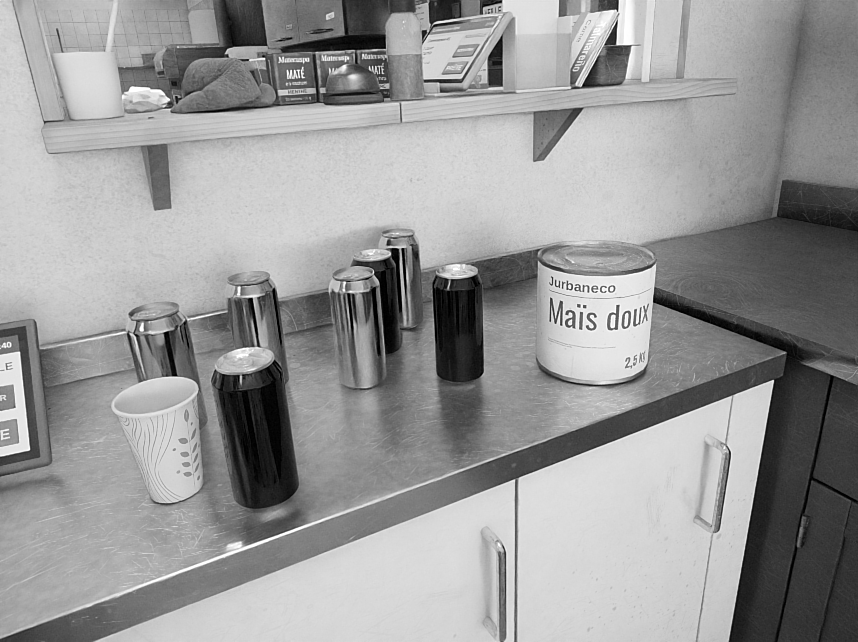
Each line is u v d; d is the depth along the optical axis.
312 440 0.739
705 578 1.017
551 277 0.815
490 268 1.201
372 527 0.638
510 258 1.216
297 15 3.962
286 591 0.627
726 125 1.413
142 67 8.738
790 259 1.236
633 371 0.837
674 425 0.847
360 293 0.794
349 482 0.660
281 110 0.832
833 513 0.935
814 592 0.993
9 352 0.722
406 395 0.831
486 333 1.012
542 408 0.784
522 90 1.008
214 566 0.566
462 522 0.714
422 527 0.687
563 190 1.252
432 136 1.083
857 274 1.136
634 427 0.789
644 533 0.892
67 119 0.860
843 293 1.051
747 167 1.490
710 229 1.495
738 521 1.007
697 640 1.066
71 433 0.778
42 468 0.710
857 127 1.370
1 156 0.807
